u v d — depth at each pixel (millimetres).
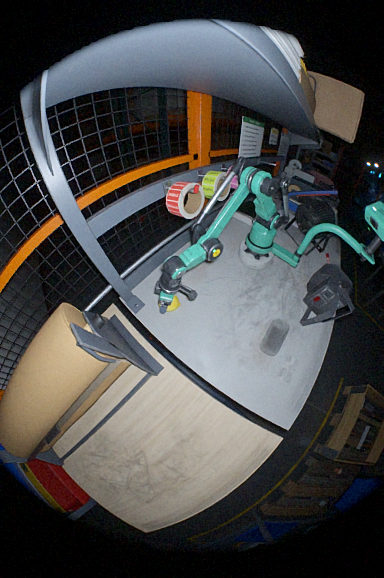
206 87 140
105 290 414
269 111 282
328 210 468
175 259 309
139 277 535
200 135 410
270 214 395
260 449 251
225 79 93
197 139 429
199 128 383
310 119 177
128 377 375
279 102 158
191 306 507
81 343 158
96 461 181
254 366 401
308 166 2026
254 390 361
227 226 744
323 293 379
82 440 204
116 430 274
